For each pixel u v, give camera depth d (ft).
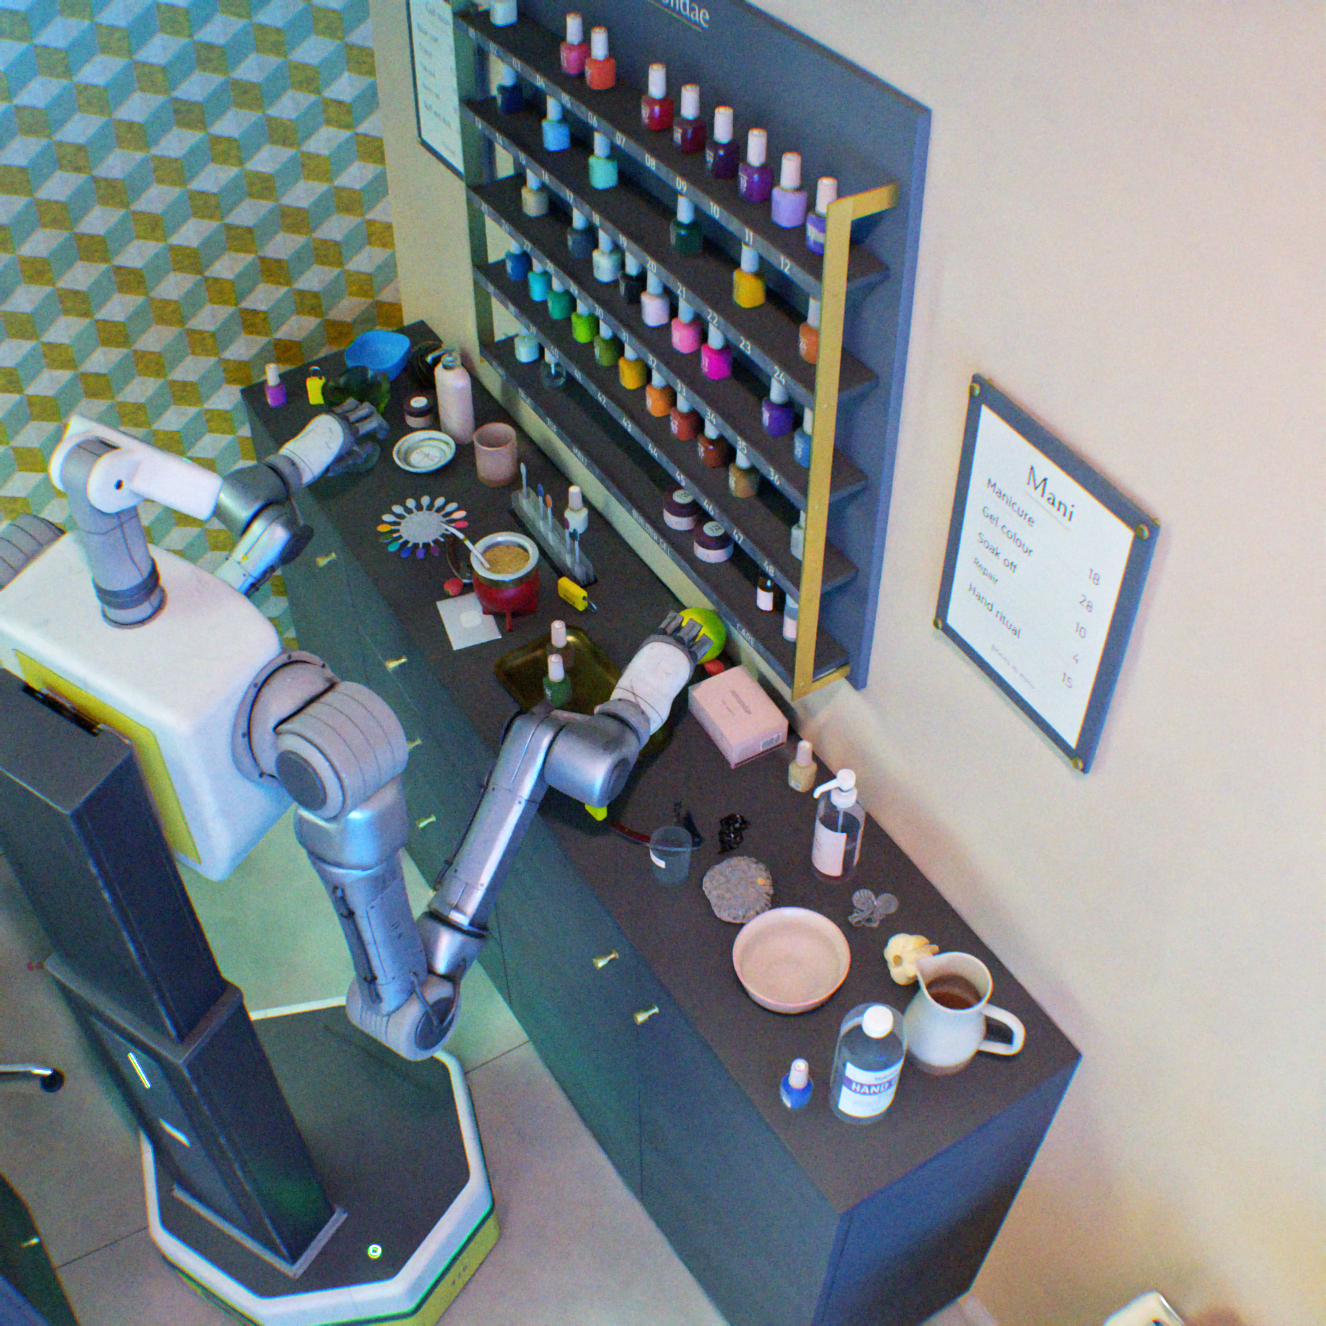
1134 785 4.780
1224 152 3.384
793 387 5.008
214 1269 7.070
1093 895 5.228
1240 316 3.585
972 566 5.004
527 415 8.061
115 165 7.465
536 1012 8.188
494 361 7.236
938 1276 6.906
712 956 6.020
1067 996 5.636
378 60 7.867
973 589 5.052
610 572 7.435
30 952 9.291
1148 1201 5.640
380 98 8.067
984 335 4.544
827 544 5.750
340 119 8.049
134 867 4.929
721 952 6.032
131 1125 8.501
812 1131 5.505
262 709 4.807
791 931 5.995
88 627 4.886
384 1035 5.580
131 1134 8.461
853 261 4.740
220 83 7.496
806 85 4.670
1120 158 3.709
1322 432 3.497
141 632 4.866
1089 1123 5.838
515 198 6.631
